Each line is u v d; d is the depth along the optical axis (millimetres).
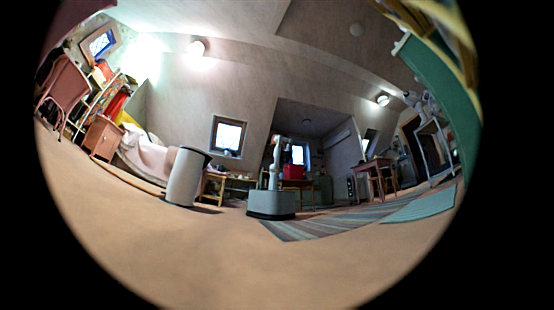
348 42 1662
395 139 3254
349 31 1524
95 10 220
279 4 1089
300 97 2883
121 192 501
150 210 479
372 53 1690
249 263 242
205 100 2757
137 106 2369
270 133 4007
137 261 91
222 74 2683
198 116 2811
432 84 272
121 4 968
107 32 1373
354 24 1394
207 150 2965
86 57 983
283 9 1155
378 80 2201
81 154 629
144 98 2580
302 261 249
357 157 2556
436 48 197
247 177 2832
